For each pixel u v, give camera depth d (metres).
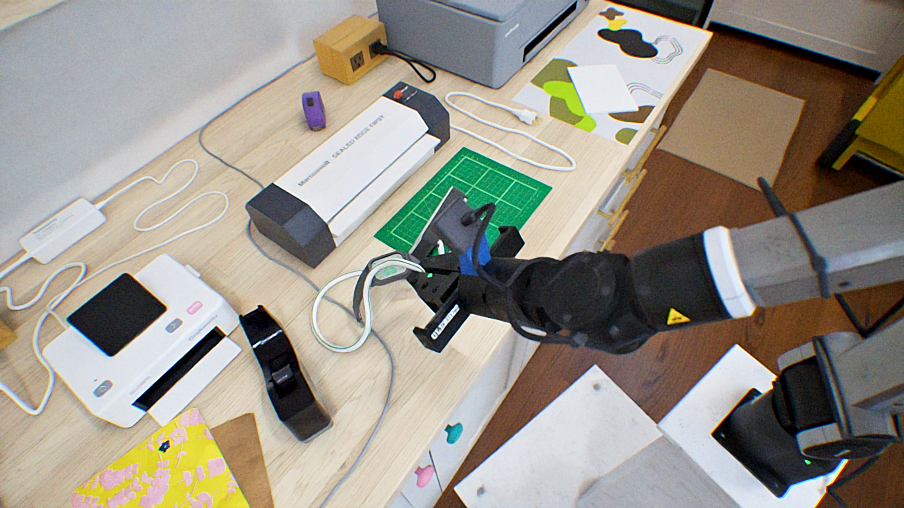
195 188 0.759
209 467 0.504
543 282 0.344
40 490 0.494
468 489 1.156
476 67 0.873
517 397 1.302
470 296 0.404
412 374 0.564
